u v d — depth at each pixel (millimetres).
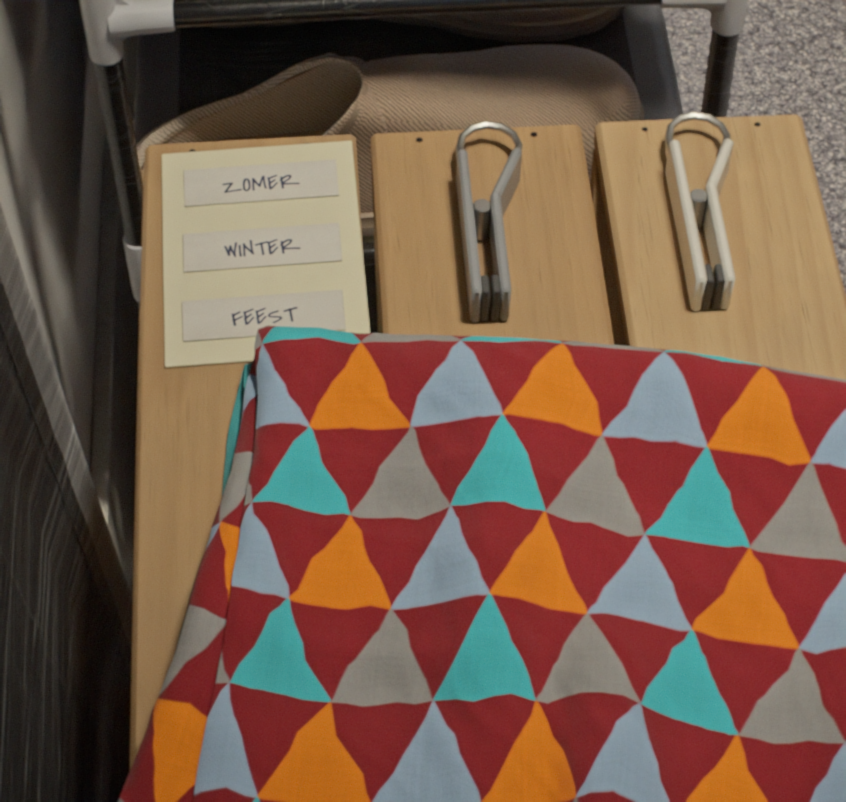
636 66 1078
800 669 676
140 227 971
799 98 1559
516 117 989
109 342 1274
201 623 676
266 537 696
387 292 799
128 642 992
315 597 692
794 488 714
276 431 727
